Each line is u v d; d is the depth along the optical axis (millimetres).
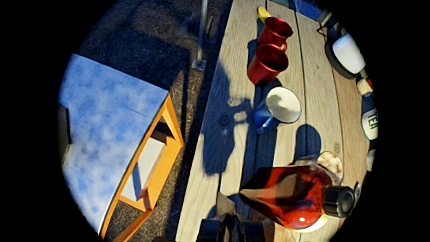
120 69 1124
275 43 389
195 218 269
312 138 371
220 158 313
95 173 235
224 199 228
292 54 459
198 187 288
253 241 115
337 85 459
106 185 233
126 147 260
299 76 432
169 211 887
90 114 264
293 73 431
